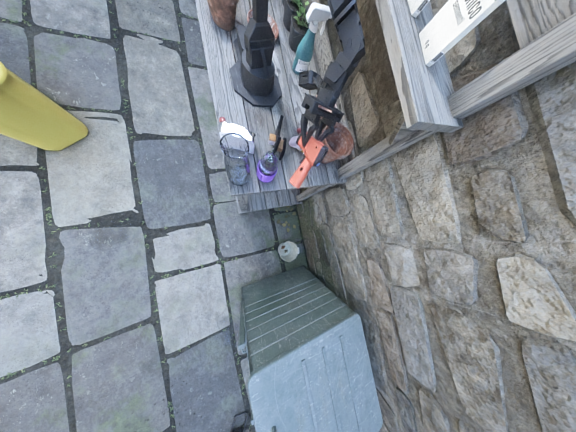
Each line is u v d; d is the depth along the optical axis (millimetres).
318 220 1093
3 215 823
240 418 1116
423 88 281
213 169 1259
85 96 1010
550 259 276
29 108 725
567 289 266
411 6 296
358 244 753
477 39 305
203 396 1050
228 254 1221
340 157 563
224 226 1236
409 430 639
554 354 285
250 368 542
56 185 911
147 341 978
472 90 282
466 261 379
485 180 324
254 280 1272
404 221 516
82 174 959
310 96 311
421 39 298
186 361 1039
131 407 915
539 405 313
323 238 1081
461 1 243
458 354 428
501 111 291
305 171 445
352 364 652
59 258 880
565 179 248
